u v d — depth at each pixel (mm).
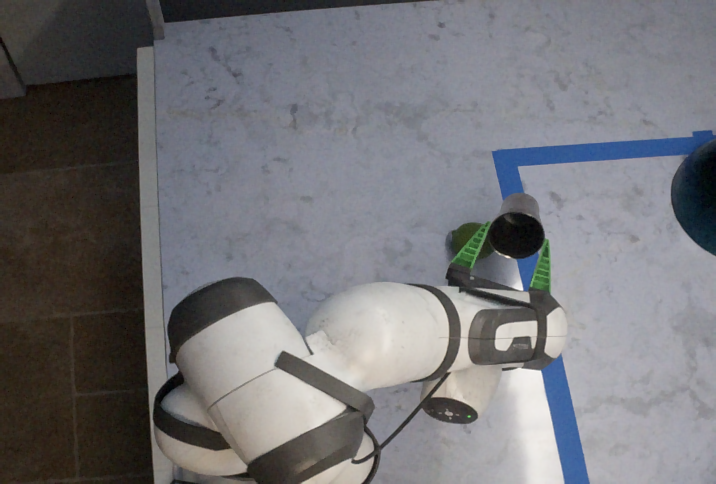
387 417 1641
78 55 2550
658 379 1670
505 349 1148
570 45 1943
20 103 2732
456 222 1785
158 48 1930
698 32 1963
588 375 1673
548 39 1948
